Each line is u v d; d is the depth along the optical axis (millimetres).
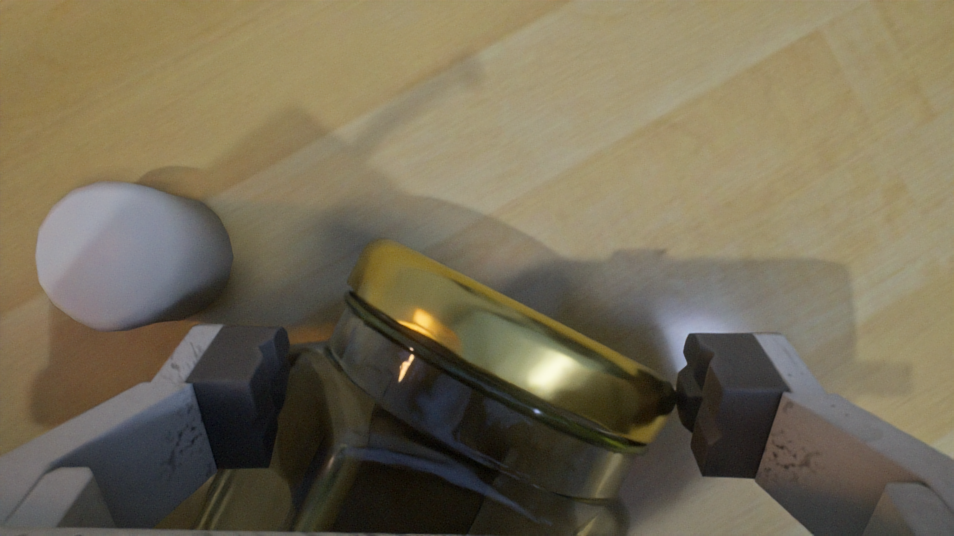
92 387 146
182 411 87
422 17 151
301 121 149
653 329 153
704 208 154
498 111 151
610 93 153
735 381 88
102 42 146
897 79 157
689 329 153
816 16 156
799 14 156
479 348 85
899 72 157
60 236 114
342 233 149
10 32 145
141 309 116
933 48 157
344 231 149
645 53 153
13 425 145
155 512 87
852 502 80
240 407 90
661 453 153
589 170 152
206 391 88
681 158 154
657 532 152
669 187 153
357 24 150
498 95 151
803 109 155
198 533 57
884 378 156
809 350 155
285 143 149
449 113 151
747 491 154
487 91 151
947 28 158
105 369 146
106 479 79
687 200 154
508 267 151
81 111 146
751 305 154
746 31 155
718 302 154
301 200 149
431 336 88
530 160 152
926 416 156
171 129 147
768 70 155
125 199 115
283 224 148
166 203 119
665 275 153
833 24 156
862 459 77
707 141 154
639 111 153
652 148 153
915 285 157
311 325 148
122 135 147
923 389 156
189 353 93
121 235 115
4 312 145
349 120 149
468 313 86
